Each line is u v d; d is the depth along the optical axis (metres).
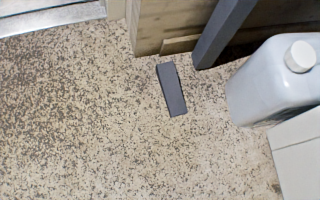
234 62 0.735
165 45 0.660
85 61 0.688
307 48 0.444
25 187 0.592
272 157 0.677
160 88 0.691
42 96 0.652
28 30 0.688
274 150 0.632
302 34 0.497
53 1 0.680
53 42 0.692
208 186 0.641
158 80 0.696
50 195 0.594
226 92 0.696
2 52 0.669
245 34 0.697
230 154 0.667
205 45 0.603
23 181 0.595
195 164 0.651
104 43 0.707
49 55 0.681
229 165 0.660
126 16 0.708
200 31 0.647
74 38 0.701
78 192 0.604
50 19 0.703
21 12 0.685
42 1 0.667
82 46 0.698
